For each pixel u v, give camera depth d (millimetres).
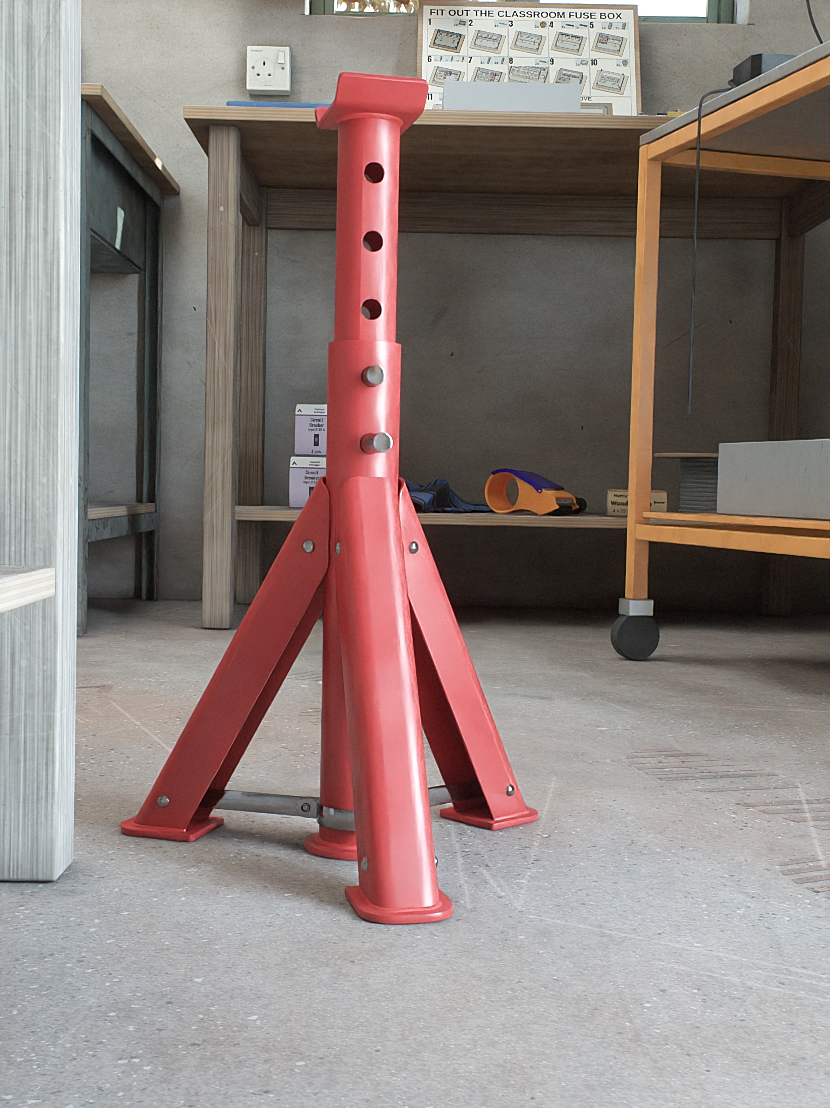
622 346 2950
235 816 1079
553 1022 682
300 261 2940
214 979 730
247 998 704
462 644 1032
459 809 1094
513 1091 603
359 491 951
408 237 2939
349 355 957
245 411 2876
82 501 2243
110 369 2952
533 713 1595
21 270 874
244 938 796
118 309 2946
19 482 880
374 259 957
